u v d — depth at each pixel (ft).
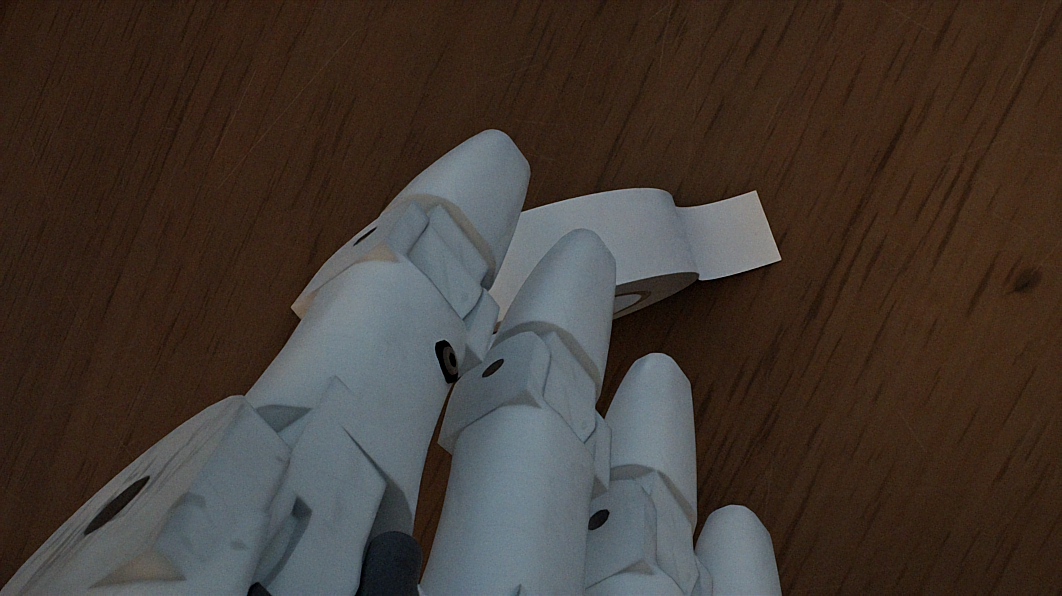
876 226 0.602
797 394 0.615
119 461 0.818
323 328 0.216
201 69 0.803
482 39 0.708
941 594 0.580
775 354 0.621
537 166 0.688
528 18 0.695
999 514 0.570
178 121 0.810
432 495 0.708
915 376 0.590
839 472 0.604
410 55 0.730
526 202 0.690
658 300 0.627
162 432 0.802
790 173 0.623
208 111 0.798
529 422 0.274
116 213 0.830
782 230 0.623
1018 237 0.572
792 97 0.624
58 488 0.842
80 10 0.856
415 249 0.274
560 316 0.341
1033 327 0.567
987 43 0.583
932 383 0.586
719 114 0.641
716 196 0.640
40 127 0.867
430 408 0.221
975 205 0.582
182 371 0.797
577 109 0.678
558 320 0.338
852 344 0.604
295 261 0.760
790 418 0.616
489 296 0.294
